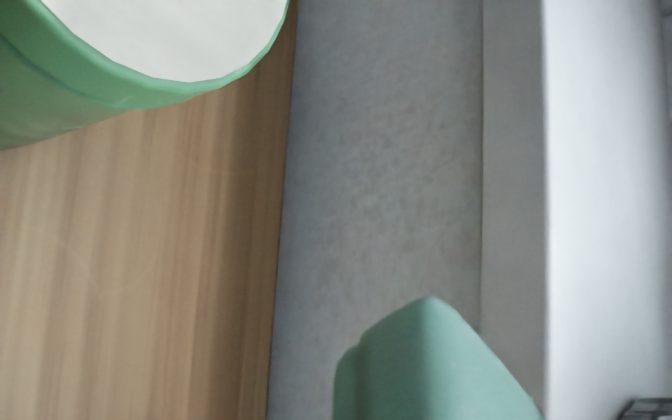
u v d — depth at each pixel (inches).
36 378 7.85
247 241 10.51
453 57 10.61
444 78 10.62
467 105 10.29
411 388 2.49
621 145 10.07
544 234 7.90
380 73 11.38
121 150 9.03
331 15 12.31
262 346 10.51
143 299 9.05
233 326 10.13
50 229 8.18
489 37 8.87
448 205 10.12
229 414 9.90
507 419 2.81
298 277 11.47
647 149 11.05
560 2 8.89
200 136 10.04
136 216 9.10
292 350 11.22
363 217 10.96
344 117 11.63
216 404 9.75
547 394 7.49
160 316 9.22
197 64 6.04
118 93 5.79
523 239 8.03
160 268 9.30
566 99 8.65
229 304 10.12
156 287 9.22
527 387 7.62
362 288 10.69
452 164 10.22
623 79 10.51
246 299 10.37
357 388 2.65
